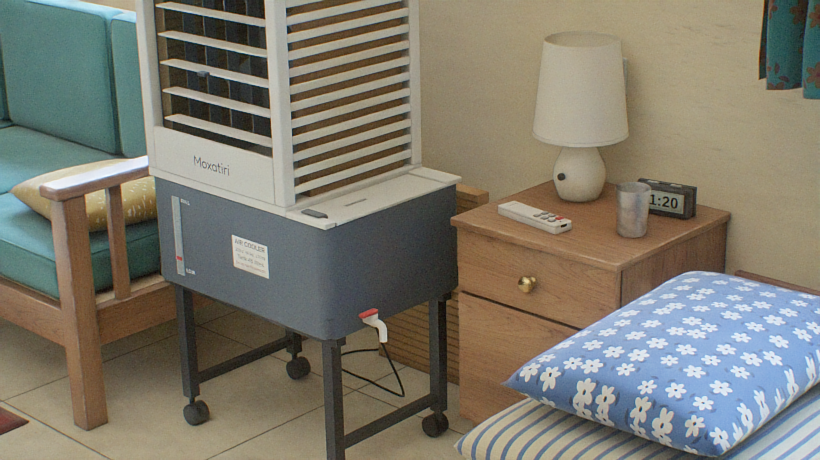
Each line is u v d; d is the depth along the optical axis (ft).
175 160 10.160
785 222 9.564
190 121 10.005
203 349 12.344
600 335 7.912
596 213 9.842
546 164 10.857
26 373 11.963
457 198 11.037
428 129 11.615
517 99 10.887
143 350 12.349
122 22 12.589
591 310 9.225
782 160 9.458
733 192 9.782
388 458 10.481
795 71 8.739
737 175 9.725
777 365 7.613
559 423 7.779
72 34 13.103
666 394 7.327
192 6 9.768
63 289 10.644
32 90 13.816
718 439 7.057
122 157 13.290
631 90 10.143
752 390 7.385
